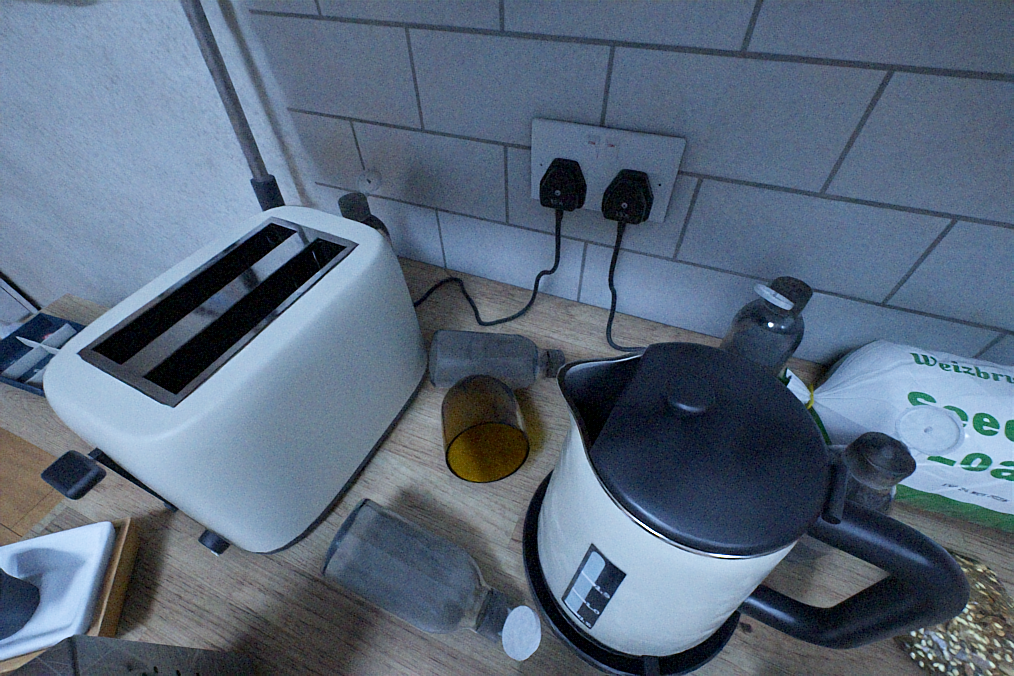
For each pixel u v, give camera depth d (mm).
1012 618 314
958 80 305
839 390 389
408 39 431
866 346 395
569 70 395
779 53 331
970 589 332
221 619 365
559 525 285
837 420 384
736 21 328
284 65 507
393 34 433
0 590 320
